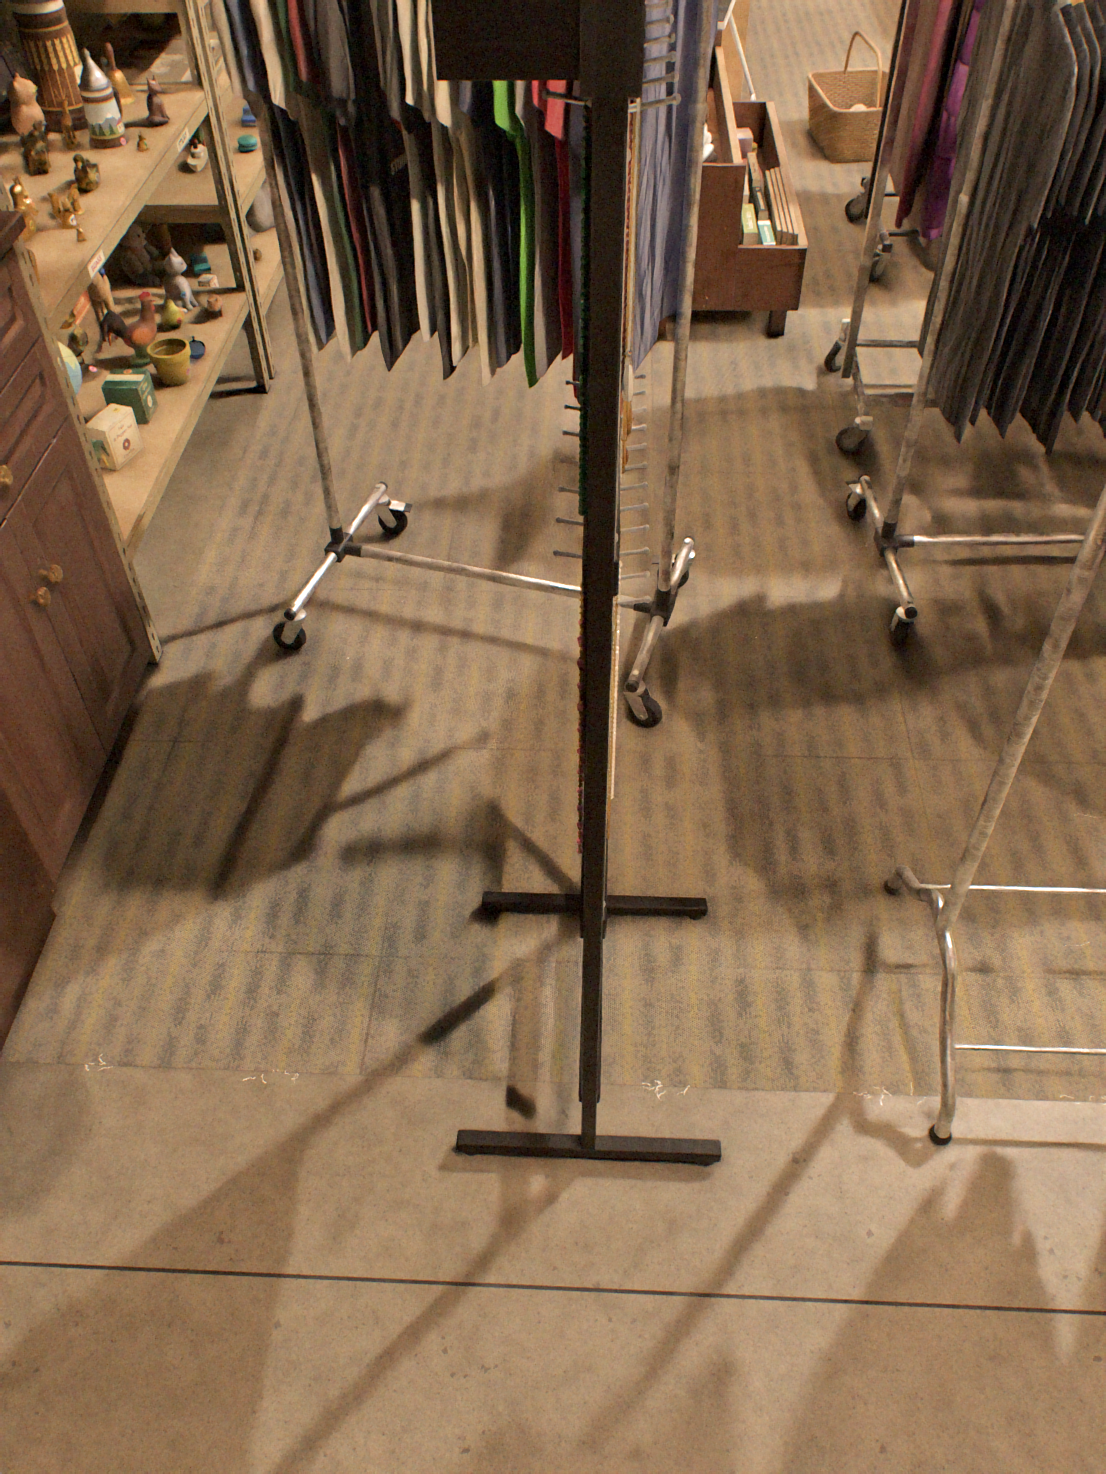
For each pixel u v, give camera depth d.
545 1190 1.769
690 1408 1.564
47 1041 1.956
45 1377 1.604
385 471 3.095
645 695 2.405
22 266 1.954
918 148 2.559
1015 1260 1.687
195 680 2.555
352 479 3.073
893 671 2.534
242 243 3.149
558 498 2.997
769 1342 1.618
